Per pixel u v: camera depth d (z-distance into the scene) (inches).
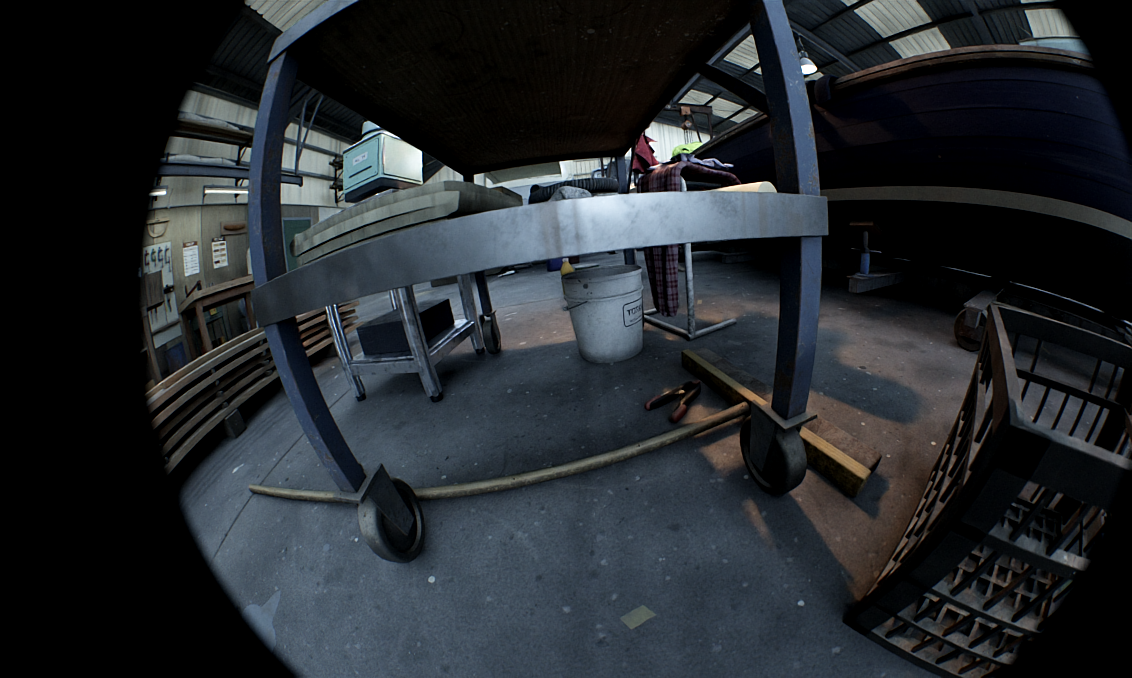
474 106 17.92
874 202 33.65
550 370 35.16
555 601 9.03
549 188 27.71
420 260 6.76
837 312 45.44
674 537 13.01
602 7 9.79
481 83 14.83
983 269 32.00
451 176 376.95
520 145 30.95
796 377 12.16
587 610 8.69
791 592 8.34
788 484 12.73
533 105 20.89
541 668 5.22
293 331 6.05
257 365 18.95
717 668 5.35
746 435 16.96
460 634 5.82
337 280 5.85
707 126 469.25
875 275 41.61
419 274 6.84
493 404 27.61
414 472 16.63
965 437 7.08
